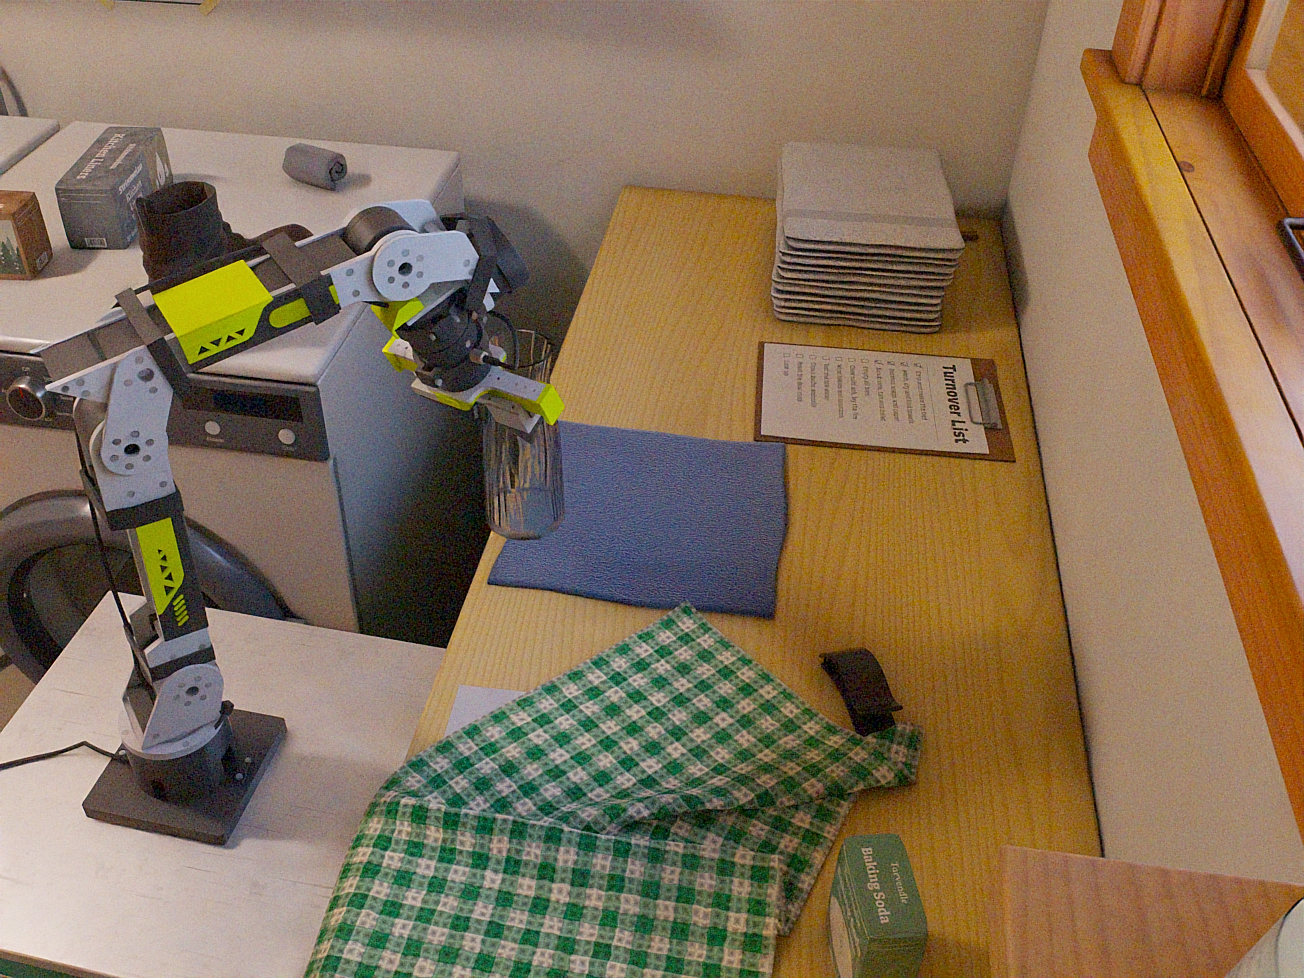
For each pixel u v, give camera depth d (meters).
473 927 0.992
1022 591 1.322
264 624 1.329
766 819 1.081
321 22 1.994
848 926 0.920
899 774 1.104
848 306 1.718
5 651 1.862
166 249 1.427
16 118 2.081
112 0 2.022
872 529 1.397
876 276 1.687
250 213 1.817
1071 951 0.454
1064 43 1.656
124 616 1.073
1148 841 0.960
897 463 1.494
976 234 1.950
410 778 1.106
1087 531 1.259
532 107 2.030
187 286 0.935
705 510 1.410
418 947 0.976
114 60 2.091
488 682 1.203
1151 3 1.184
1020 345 1.715
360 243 0.960
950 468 1.489
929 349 1.698
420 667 1.286
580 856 1.026
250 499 1.644
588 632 1.259
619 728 1.157
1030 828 1.083
